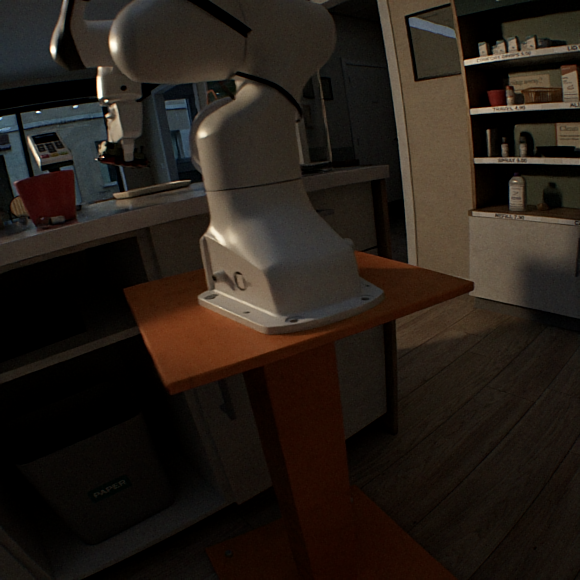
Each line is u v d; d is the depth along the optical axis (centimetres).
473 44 163.9
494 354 164.4
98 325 74.6
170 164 504.4
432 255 252.5
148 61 34.9
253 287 41.2
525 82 163.8
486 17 161.6
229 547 90.5
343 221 94.6
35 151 86.5
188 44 34.5
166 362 34.8
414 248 260.3
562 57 134.9
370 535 89.3
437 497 98.8
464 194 218.7
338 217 93.3
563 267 160.3
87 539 80.3
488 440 116.2
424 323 203.6
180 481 103.3
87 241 58.2
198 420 84.5
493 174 194.8
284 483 60.6
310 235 40.9
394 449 120.7
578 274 155.7
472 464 108.0
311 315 38.7
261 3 35.7
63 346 66.6
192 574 83.9
